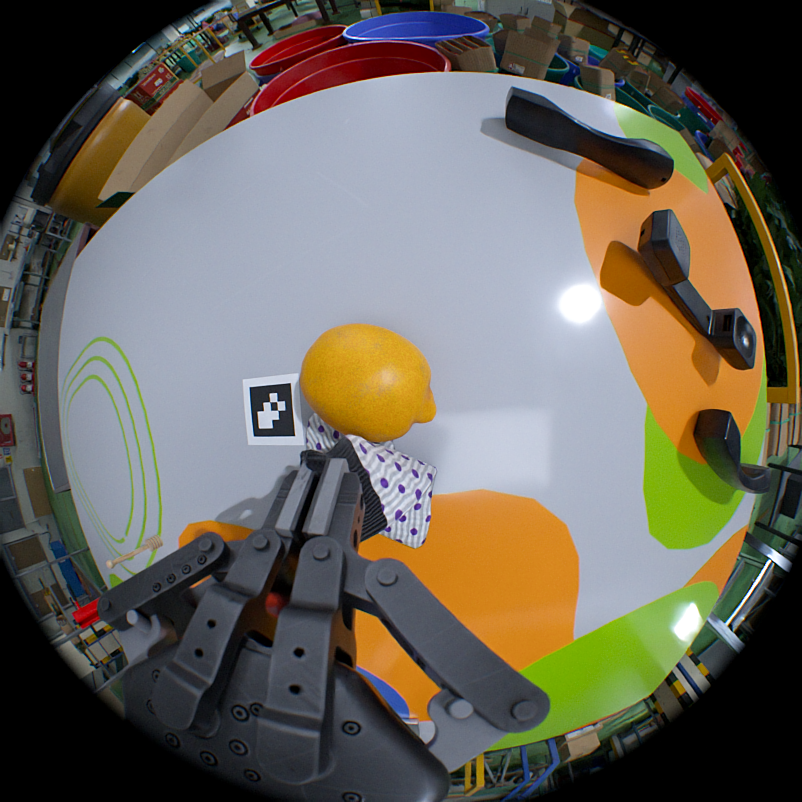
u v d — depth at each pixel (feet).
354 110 0.750
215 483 0.818
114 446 0.926
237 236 0.804
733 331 0.423
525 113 0.548
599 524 0.658
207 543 0.203
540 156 0.666
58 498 5.906
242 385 0.796
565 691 0.634
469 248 0.707
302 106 0.783
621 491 0.649
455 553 0.717
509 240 0.692
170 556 0.182
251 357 0.791
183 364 0.834
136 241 0.912
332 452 0.373
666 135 0.529
